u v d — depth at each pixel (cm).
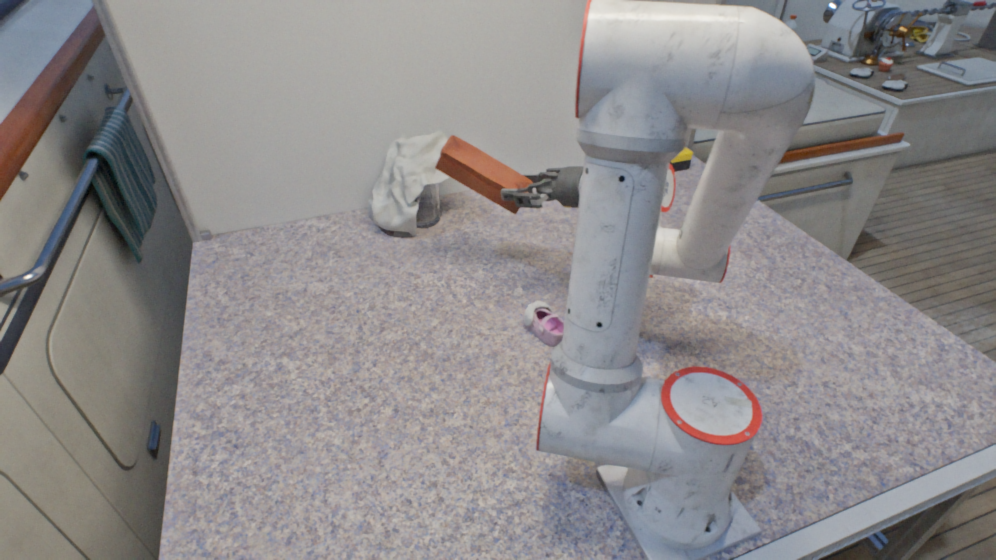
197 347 103.1
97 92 161.5
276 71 116.7
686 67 50.9
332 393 94.9
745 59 49.8
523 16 128.7
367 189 140.1
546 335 103.3
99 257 138.0
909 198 305.4
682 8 51.9
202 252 126.9
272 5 109.5
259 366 99.5
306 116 124.2
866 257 260.9
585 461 84.9
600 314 62.1
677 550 73.3
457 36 125.9
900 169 332.9
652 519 73.3
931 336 107.7
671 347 104.5
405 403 93.3
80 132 144.1
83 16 173.4
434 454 85.6
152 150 201.5
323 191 136.1
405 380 97.3
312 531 75.9
